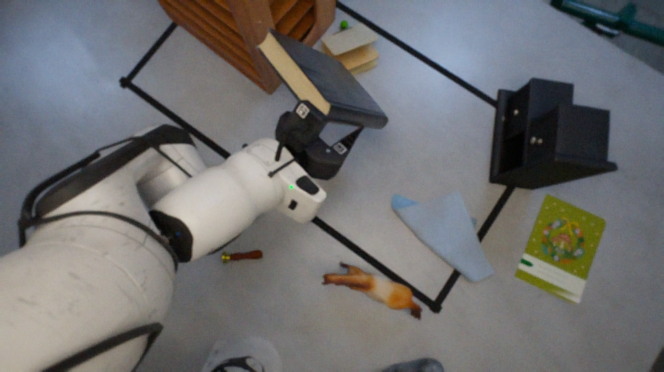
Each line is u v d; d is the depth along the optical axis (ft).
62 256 0.665
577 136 1.950
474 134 2.673
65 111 2.728
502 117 2.625
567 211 2.576
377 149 2.663
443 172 2.634
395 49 2.777
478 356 2.447
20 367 0.486
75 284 0.623
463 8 2.822
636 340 2.452
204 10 2.172
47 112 2.729
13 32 2.827
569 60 2.751
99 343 0.580
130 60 2.784
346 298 2.510
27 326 0.522
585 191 2.604
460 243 2.533
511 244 2.554
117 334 0.645
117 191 0.937
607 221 2.571
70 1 2.862
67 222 0.801
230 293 2.522
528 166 2.106
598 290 2.502
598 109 1.972
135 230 0.862
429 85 2.732
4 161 2.676
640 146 2.648
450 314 2.488
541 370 2.430
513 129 2.498
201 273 2.544
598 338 2.456
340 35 2.685
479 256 2.531
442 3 2.830
